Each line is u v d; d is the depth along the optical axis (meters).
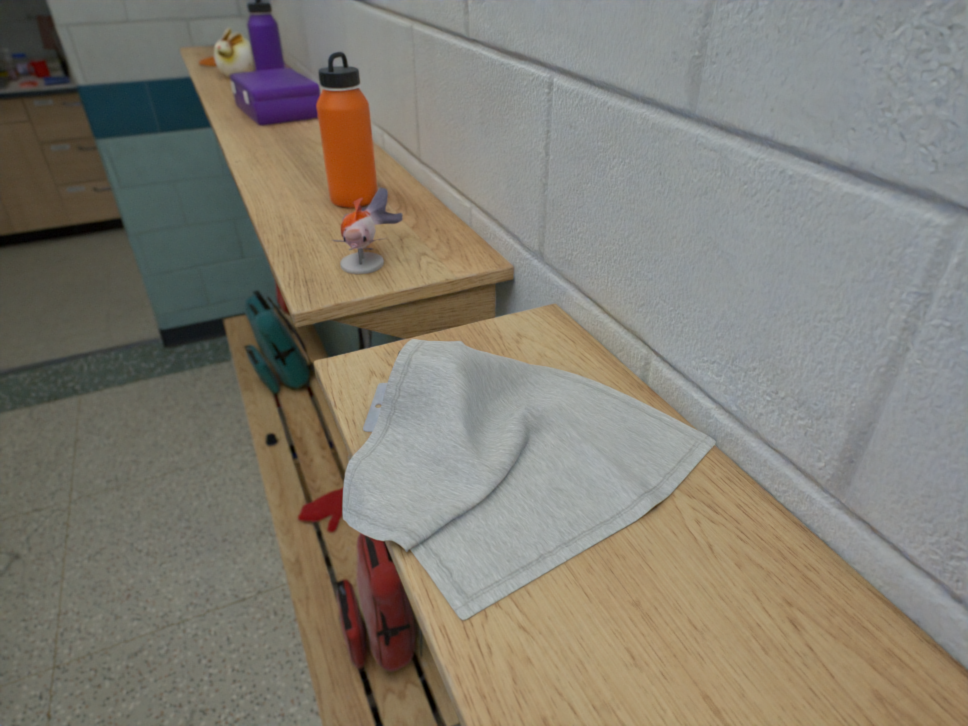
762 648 0.375
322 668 1.421
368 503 0.470
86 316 3.340
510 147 0.727
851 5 0.337
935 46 0.306
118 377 2.895
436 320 0.795
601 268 0.615
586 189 0.606
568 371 0.604
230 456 2.468
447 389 0.505
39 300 3.481
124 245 4.064
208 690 1.721
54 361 2.996
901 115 0.327
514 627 0.386
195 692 1.717
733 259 0.456
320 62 1.501
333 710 1.346
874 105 0.339
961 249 0.316
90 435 2.571
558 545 0.435
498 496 0.472
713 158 0.450
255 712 1.673
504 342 0.646
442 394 0.506
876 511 0.397
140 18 2.402
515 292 0.809
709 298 0.488
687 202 0.485
